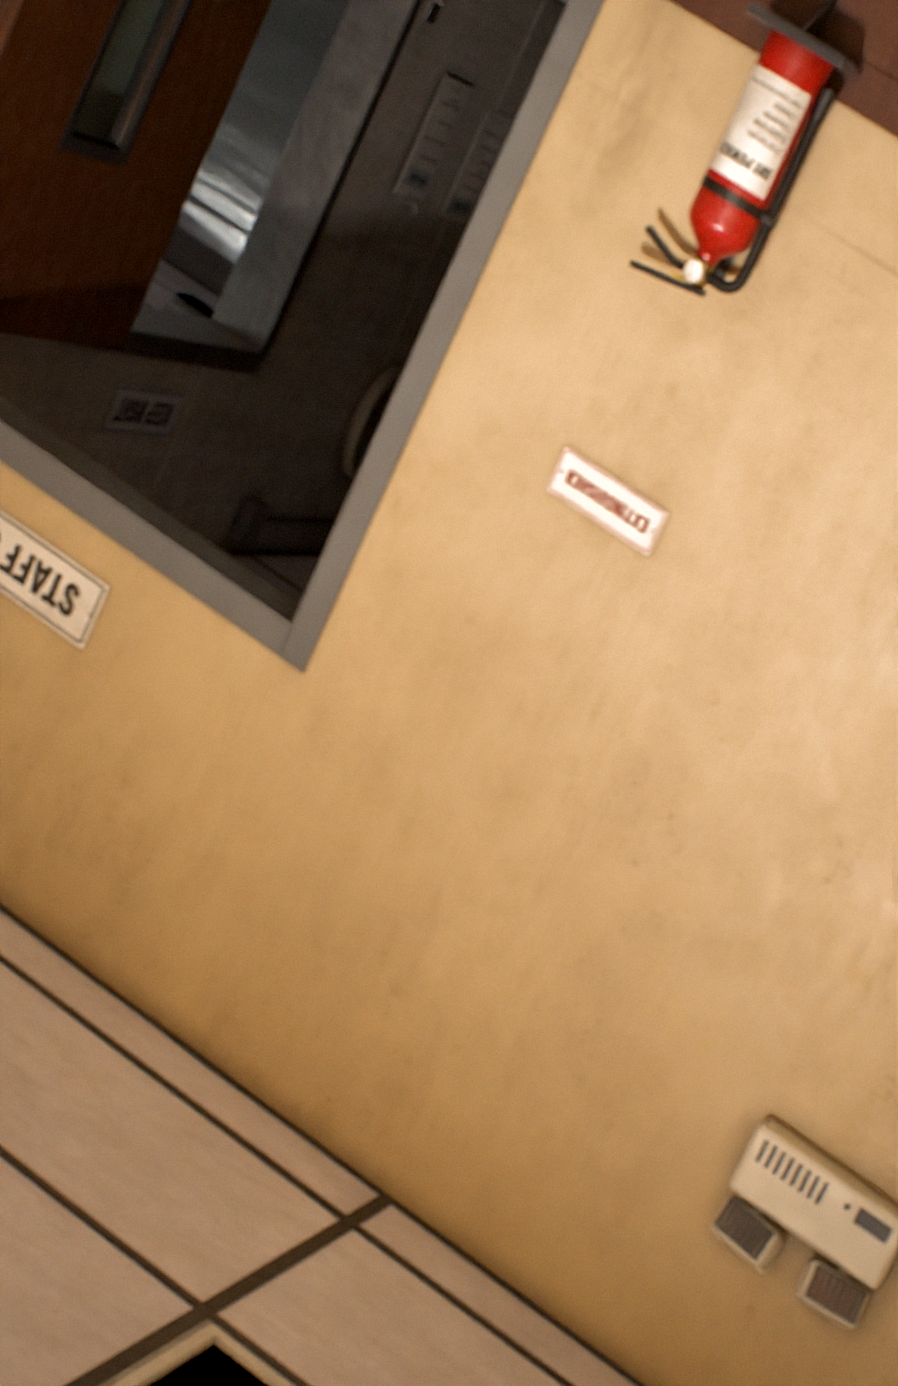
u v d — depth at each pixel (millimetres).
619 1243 4902
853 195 4719
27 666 5219
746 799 4808
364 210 7771
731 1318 4844
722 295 4794
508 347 4914
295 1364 4270
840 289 4731
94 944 5195
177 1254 4382
